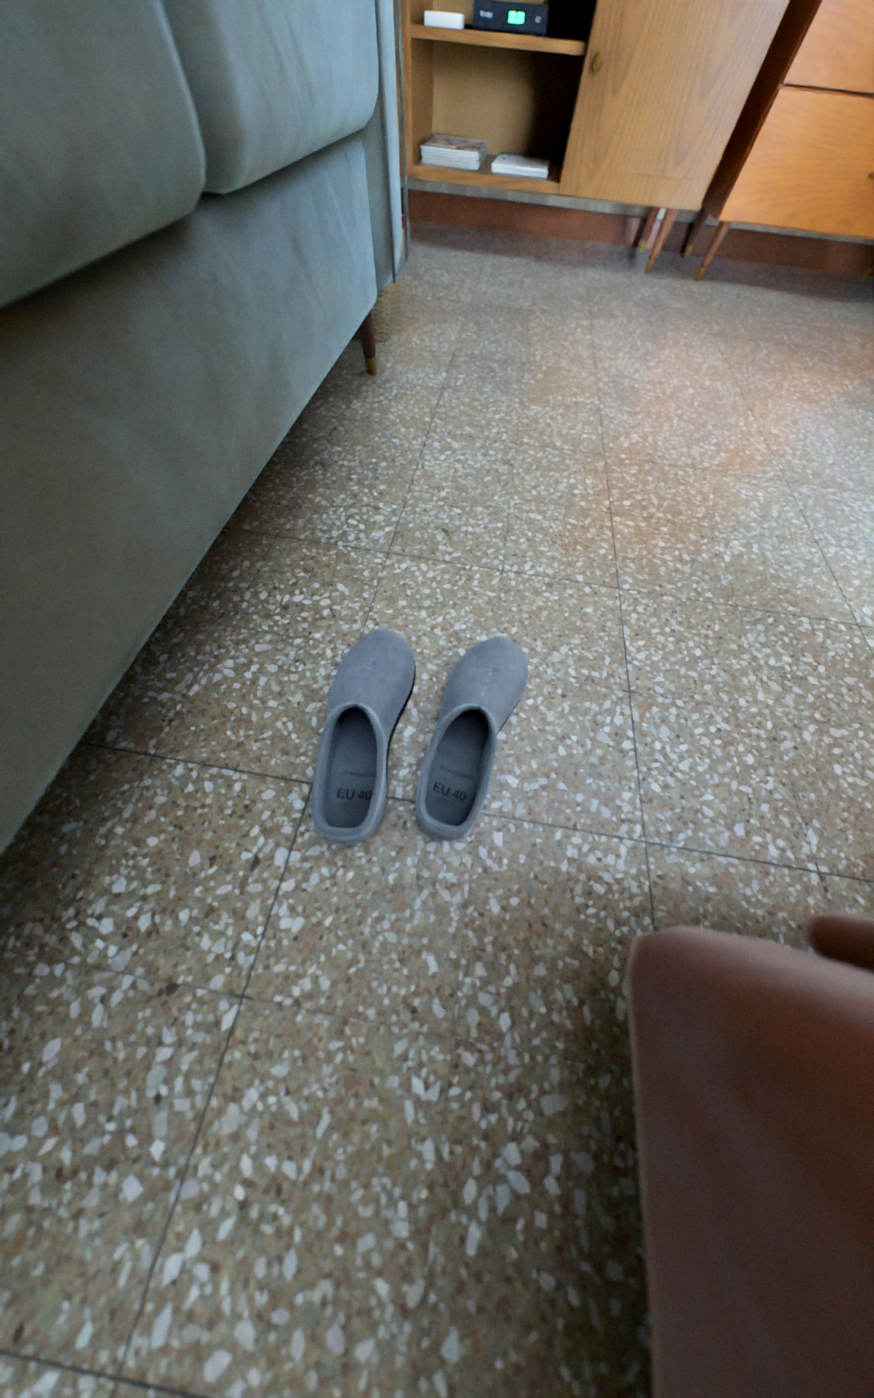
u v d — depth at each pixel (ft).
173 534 0.894
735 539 1.863
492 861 1.090
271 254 1.077
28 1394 0.643
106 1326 0.680
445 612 1.538
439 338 2.847
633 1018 0.614
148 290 0.735
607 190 3.329
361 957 0.964
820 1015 0.363
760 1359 0.339
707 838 1.153
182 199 0.694
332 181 1.336
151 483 0.812
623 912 1.044
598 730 1.313
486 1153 0.808
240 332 1.005
